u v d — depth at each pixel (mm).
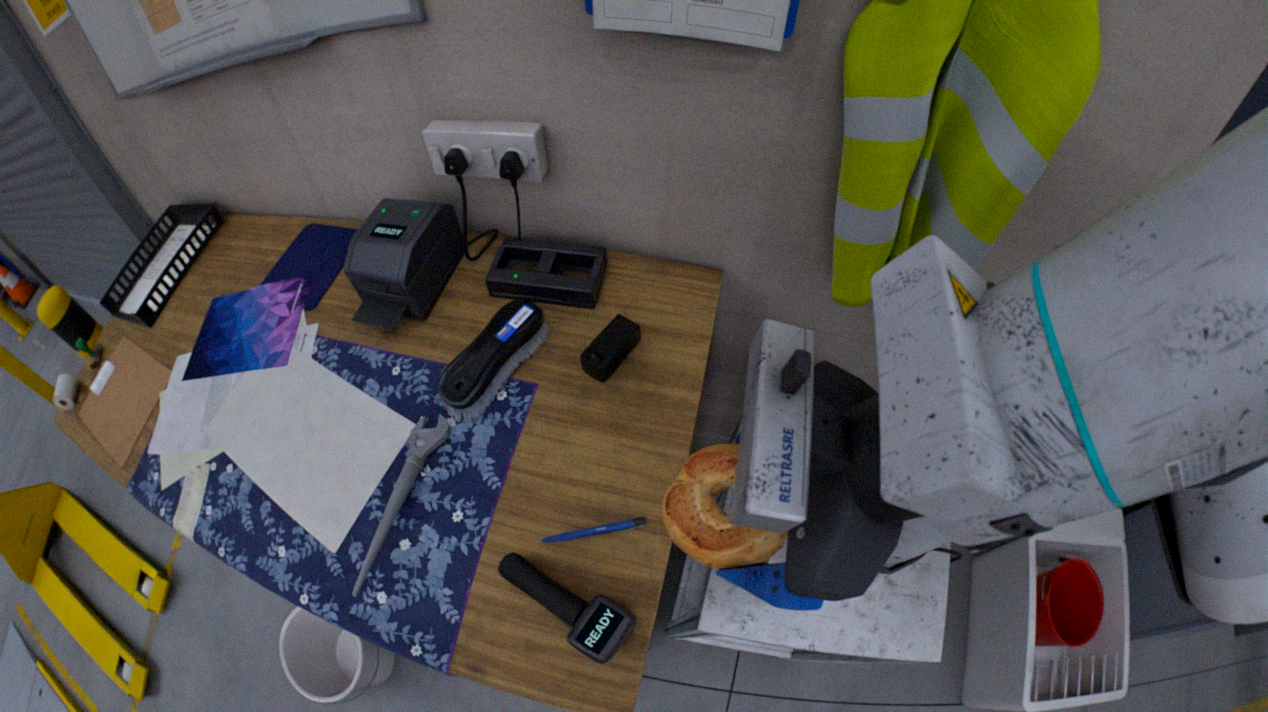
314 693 947
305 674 1007
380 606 550
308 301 792
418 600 559
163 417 661
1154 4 247
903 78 400
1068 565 1135
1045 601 1049
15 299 1956
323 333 762
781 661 1263
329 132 717
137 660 987
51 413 1517
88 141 719
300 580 554
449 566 584
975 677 1134
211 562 1294
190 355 734
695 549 312
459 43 555
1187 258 76
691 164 678
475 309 788
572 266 820
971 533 157
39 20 365
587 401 709
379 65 592
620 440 681
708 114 599
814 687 1219
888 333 167
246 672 1122
